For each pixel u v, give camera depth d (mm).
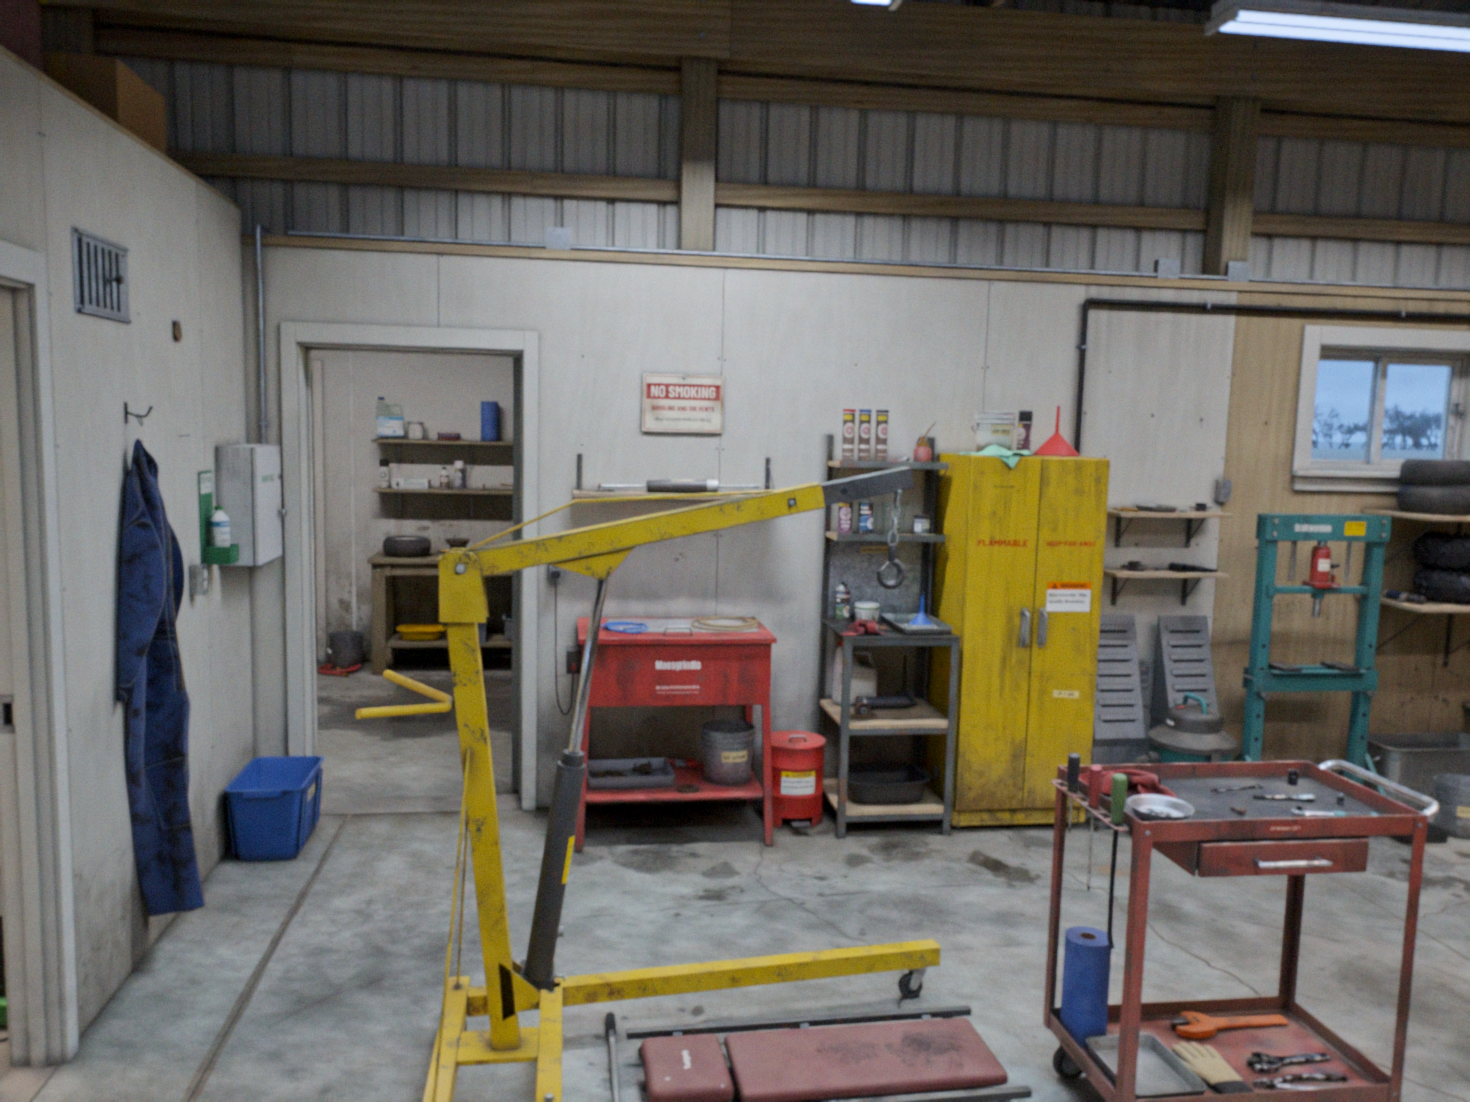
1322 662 5296
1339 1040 2952
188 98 4670
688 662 4547
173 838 3536
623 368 4871
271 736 4833
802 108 5040
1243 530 5390
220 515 4138
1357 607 5527
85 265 3086
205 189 4124
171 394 3782
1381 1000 3517
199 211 4058
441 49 4771
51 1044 2986
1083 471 4760
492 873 2757
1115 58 5006
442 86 4808
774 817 4889
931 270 5008
